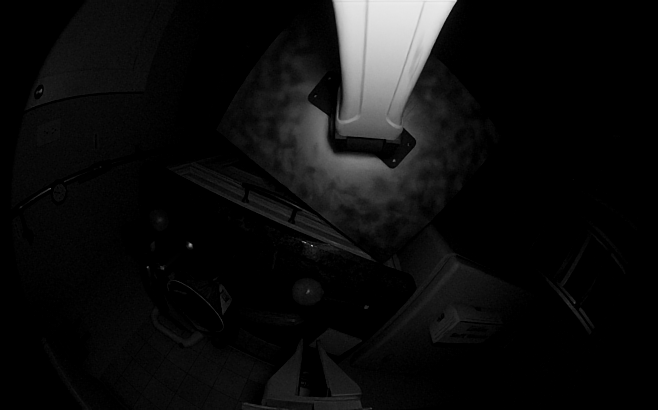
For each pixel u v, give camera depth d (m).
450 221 0.763
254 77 0.309
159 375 0.309
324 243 0.369
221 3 0.498
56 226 0.187
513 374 0.454
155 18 0.221
